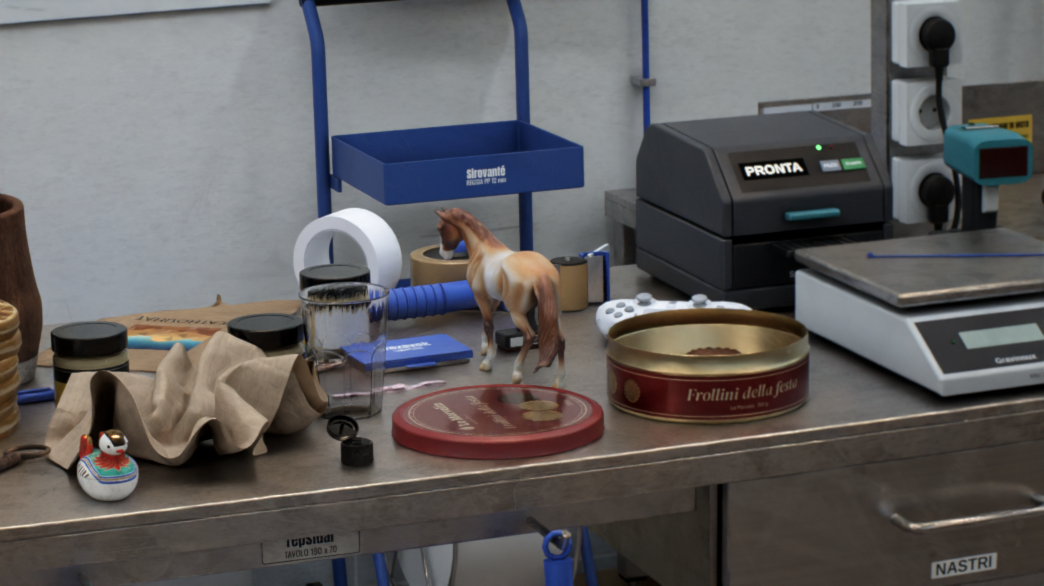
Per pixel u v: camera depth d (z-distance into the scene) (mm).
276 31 4074
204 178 4093
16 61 3980
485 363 2606
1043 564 2469
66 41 3993
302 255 2874
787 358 2396
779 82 4310
